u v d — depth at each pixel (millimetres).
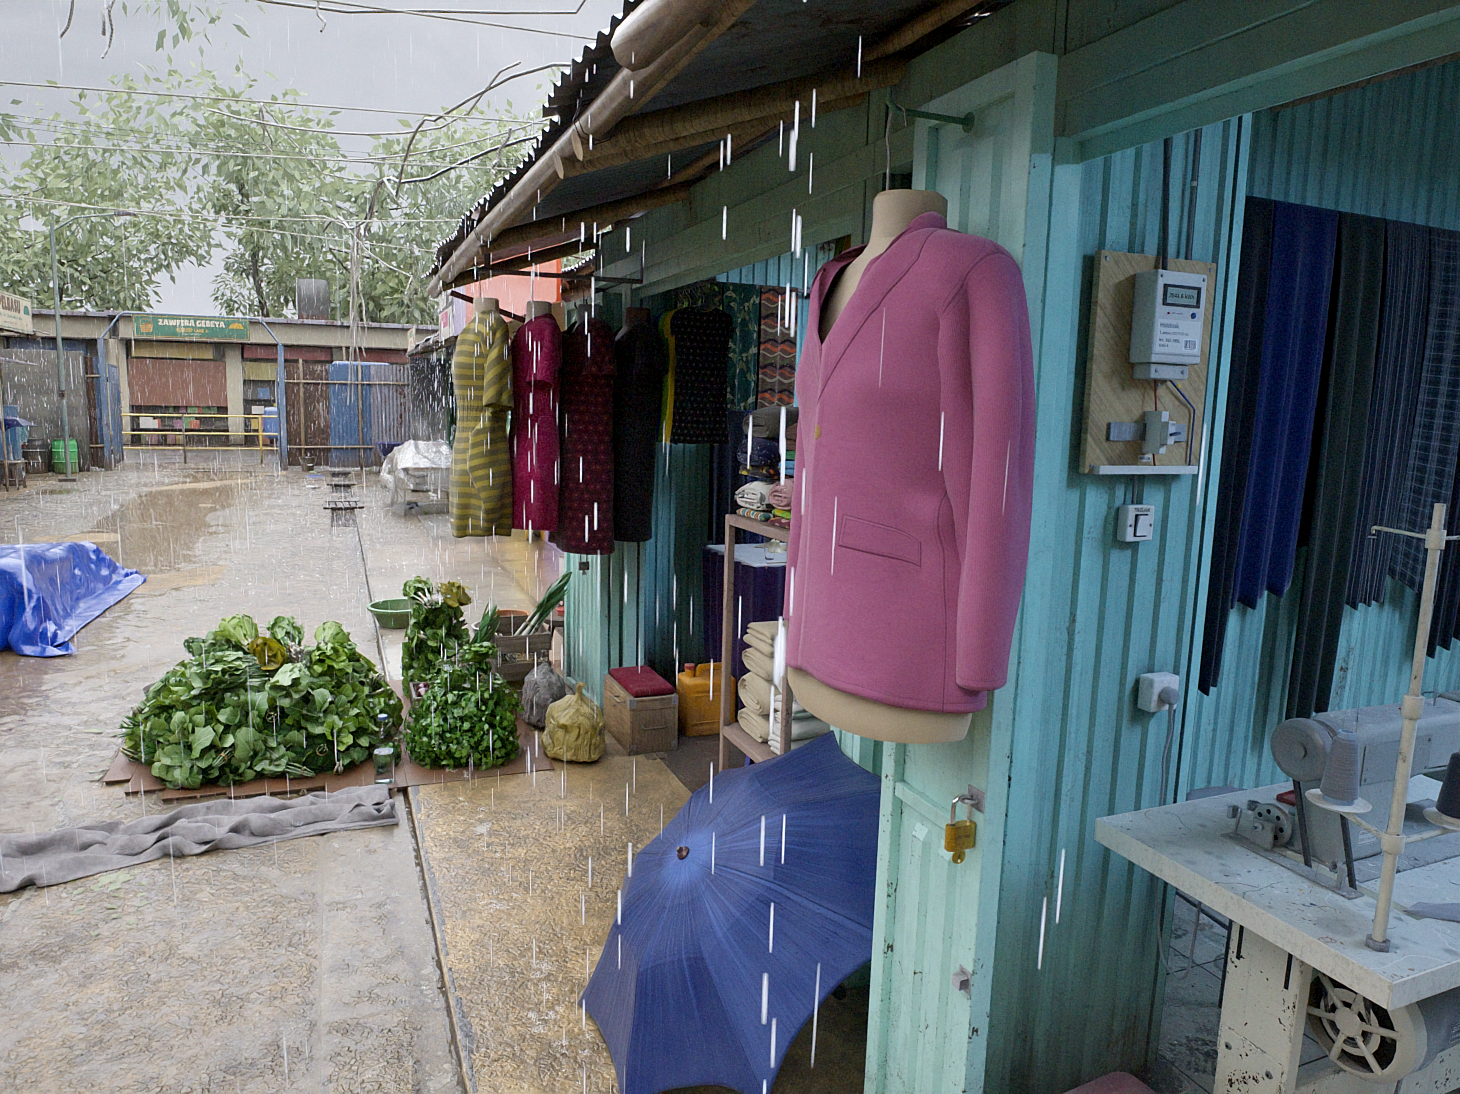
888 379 1280
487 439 3727
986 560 1241
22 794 3571
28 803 3494
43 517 11235
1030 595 1791
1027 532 1274
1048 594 1868
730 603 2953
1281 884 1526
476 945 2635
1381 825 1608
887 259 1292
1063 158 1677
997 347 1211
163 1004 2349
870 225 2261
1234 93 1442
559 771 3900
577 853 3195
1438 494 3083
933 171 1525
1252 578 2803
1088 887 2033
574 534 3959
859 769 2315
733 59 2001
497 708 4004
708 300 4908
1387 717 1618
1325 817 1604
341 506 12796
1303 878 1547
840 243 4390
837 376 1331
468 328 3741
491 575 8182
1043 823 1969
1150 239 1853
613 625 4518
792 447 2629
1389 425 2932
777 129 3158
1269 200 2619
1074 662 1923
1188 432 1920
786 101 2098
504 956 2587
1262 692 3084
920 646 1313
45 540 9537
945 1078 1583
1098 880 2055
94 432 17704
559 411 4020
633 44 1408
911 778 1651
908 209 1355
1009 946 1904
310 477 17537
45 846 3080
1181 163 1855
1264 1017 1564
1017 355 1212
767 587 4280
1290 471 2796
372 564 8562
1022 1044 2042
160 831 3268
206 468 19084
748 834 2155
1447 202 3075
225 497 13916
